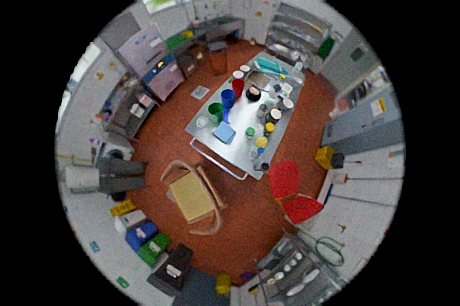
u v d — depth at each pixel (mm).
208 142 698
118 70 713
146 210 1411
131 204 1366
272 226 1367
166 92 1567
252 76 805
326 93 1867
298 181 1044
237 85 727
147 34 489
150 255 702
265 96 763
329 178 1297
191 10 744
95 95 546
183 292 521
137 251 695
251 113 733
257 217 1408
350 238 357
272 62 863
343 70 1033
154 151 1616
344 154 1113
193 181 1012
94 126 757
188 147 1618
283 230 1238
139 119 1495
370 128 448
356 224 393
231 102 666
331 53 1004
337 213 773
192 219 937
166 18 618
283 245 1038
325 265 381
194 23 1115
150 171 1551
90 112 578
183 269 771
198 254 1266
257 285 821
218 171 1547
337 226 645
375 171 410
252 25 1566
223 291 721
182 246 1232
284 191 1024
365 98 680
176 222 1391
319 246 682
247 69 772
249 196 1474
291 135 1635
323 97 1829
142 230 1020
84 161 659
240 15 1326
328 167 1302
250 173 659
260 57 878
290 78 817
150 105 1541
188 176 1021
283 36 1402
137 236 840
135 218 1110
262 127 713
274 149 684
